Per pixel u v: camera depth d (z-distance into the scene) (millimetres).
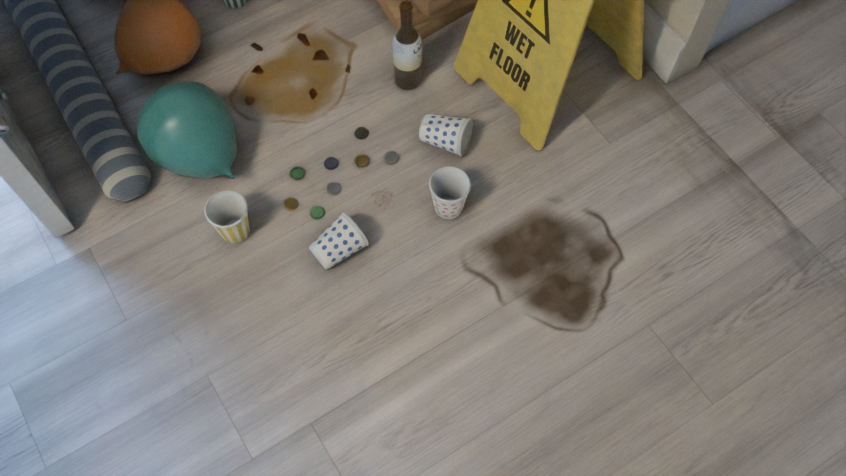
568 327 1547
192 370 1509
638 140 1734
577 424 1466
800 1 1903
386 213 1655
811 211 1658
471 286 1584
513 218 1651
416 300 1571
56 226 1588
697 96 1784
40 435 1457
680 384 1499
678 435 1458
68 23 1872
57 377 1504
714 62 1825
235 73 1811
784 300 1572
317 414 1473
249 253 1616
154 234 1634
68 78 1711
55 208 1546
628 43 1710
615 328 1547
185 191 1677
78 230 1637
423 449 1446
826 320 1555
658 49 1758
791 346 1532
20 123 1750
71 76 1713
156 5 1684
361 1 1903
